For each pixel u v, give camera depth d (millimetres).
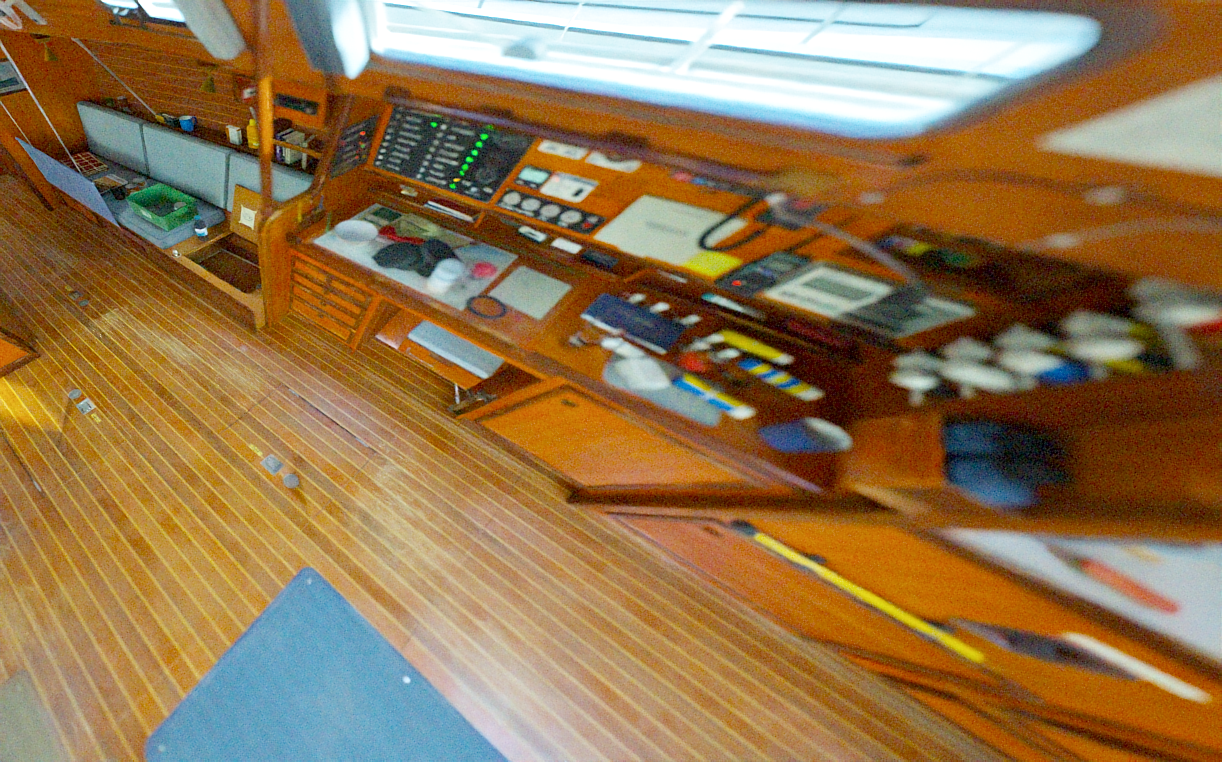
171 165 2292
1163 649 579
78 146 2793
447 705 1081
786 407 910
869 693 1070
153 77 2269
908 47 1307
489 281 1246
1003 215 516
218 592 1283
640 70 716
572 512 1410
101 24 1528
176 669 1156
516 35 1842
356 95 1070
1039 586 628
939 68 1145
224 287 1922
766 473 814
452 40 1260
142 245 2331
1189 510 457
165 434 1679
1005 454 582
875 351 962
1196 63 329
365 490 1489
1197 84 339
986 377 616
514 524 1390
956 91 768
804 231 831
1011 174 469
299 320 2114
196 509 1464
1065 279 667
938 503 609
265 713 1084
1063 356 582
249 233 2143
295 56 1047
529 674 1121
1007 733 865
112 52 2315
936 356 728
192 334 2072
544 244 1367
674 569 1281
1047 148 430
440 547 1349
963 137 459
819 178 588
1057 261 700
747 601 1154
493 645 1167
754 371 957
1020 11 348
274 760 1023
